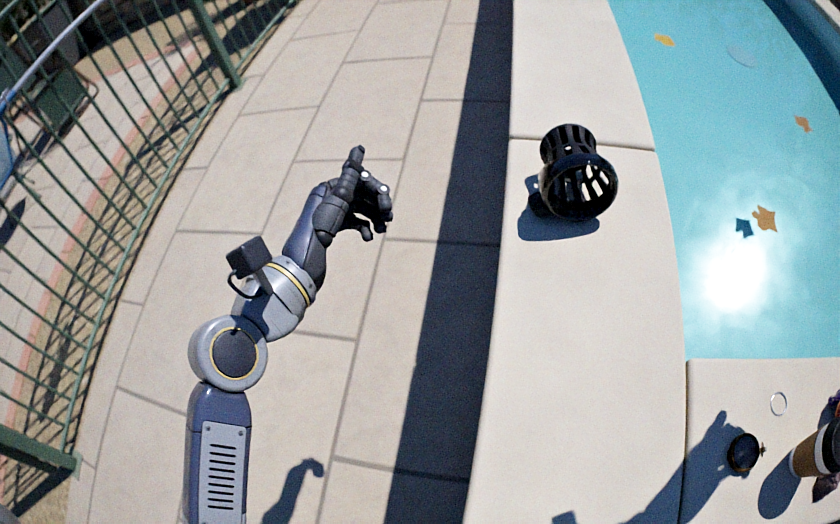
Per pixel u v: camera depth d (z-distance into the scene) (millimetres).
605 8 868
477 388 1012
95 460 1045
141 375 1181
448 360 1059
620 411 444
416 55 1731
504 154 1356
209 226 1436
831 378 376
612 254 544
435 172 1365
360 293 1193
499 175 1316
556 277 543
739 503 347
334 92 1691
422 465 941
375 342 1116
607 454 423
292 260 405
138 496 974
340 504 919
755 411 397
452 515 870
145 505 958
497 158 1352
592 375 473
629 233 555
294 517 913
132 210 1599
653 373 457
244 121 1719
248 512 930
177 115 1539
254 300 368
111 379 1191
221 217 1445
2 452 753
